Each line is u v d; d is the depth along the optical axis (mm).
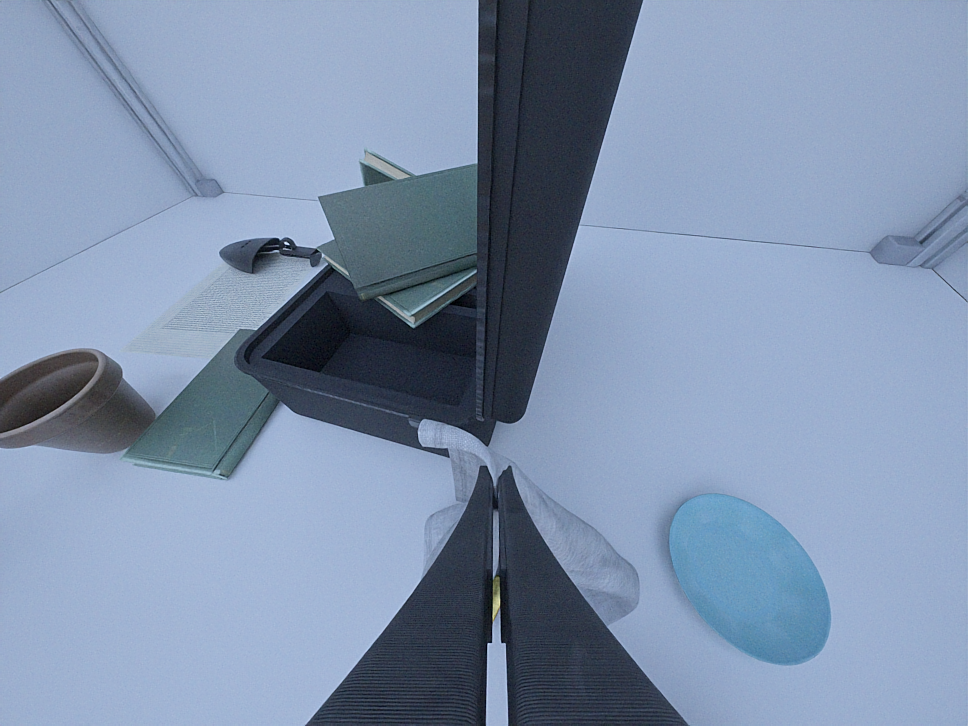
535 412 377
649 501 307
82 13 603
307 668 240
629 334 454
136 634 257
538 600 51
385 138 640
